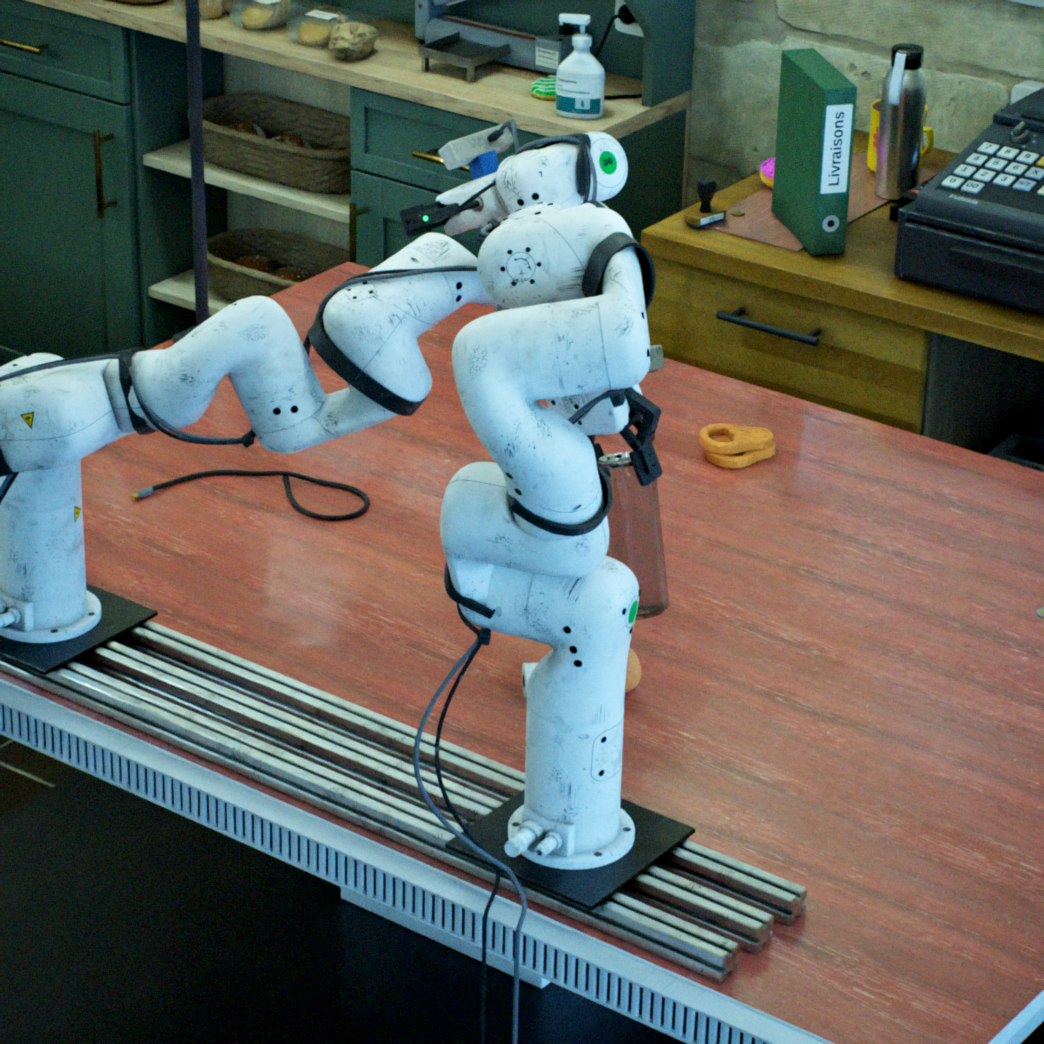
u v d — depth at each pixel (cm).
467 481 275.7
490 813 299.7
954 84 467.2
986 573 357.1
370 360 304.8
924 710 327.3
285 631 340.8
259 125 550.5
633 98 492.4
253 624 342.2
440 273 307.6
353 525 365.5
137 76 538.4
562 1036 371.3
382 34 521.3
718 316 431.8
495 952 291.6
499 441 262.5
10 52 553.7
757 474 380.7
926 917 291.0
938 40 466.4
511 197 316.2
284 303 429.3
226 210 569.5
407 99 498.2
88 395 308.9
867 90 477.0
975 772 315.7
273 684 323.7
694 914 288.4
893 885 296.0
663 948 283.4
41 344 577.5
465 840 286.3
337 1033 371.1
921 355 418.6
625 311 261.9
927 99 471.1
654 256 440.5
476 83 497.9
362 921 393.2
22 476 323.6
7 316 580.5
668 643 339.9
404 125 502.7
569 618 280.0
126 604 338.3
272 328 305.2
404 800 307.3
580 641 280.5
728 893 292.4
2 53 554.7
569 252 268.9
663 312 443.2
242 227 568.9
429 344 416.8
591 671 282.4
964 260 409.7
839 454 386.6
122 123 541.6
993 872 298.5
